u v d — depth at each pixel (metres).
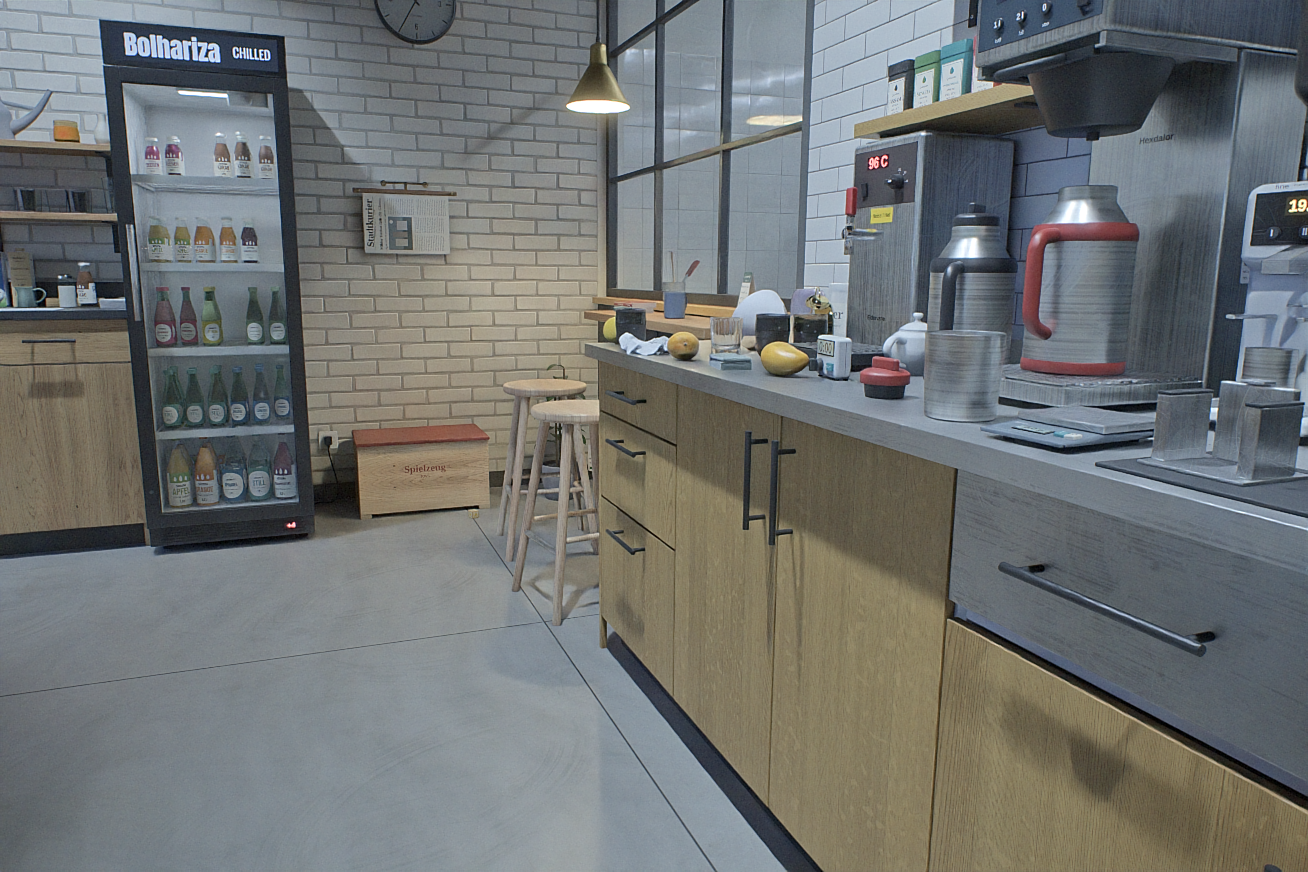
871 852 1.333
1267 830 0.764
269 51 3.242
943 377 1.163
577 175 4.398
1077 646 0.946
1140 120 1.250
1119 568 0.890
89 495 3.399
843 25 2.381
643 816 1.790
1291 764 0.742
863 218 1.909
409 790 1.874
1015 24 1.265
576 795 1.860
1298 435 0.812
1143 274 1.380
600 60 3.313
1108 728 0.914
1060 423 1.027
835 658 1.397
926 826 1.205
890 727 1.270
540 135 4.298
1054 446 0.963
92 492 3.401
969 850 1.126
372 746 2.046
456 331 4.309
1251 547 0.722
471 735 2.098
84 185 3.662
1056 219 1.302
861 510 1.307
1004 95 1.526
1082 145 1.680
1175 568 0.832
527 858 1.659
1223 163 1.251
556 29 4.243
